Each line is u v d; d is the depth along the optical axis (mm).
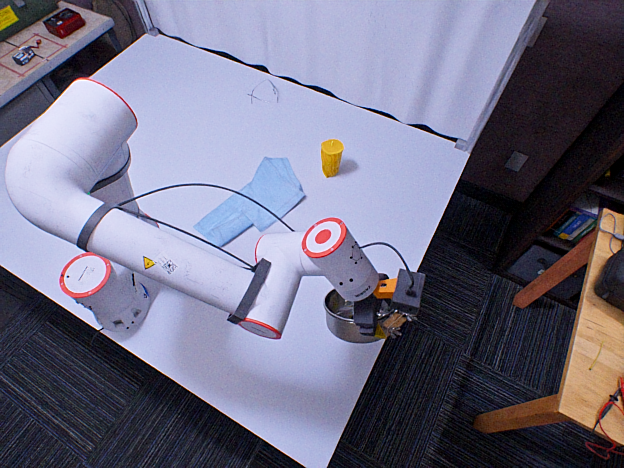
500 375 1743
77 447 1613
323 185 1276
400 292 643
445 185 1271
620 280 1067
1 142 1494
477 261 2036
